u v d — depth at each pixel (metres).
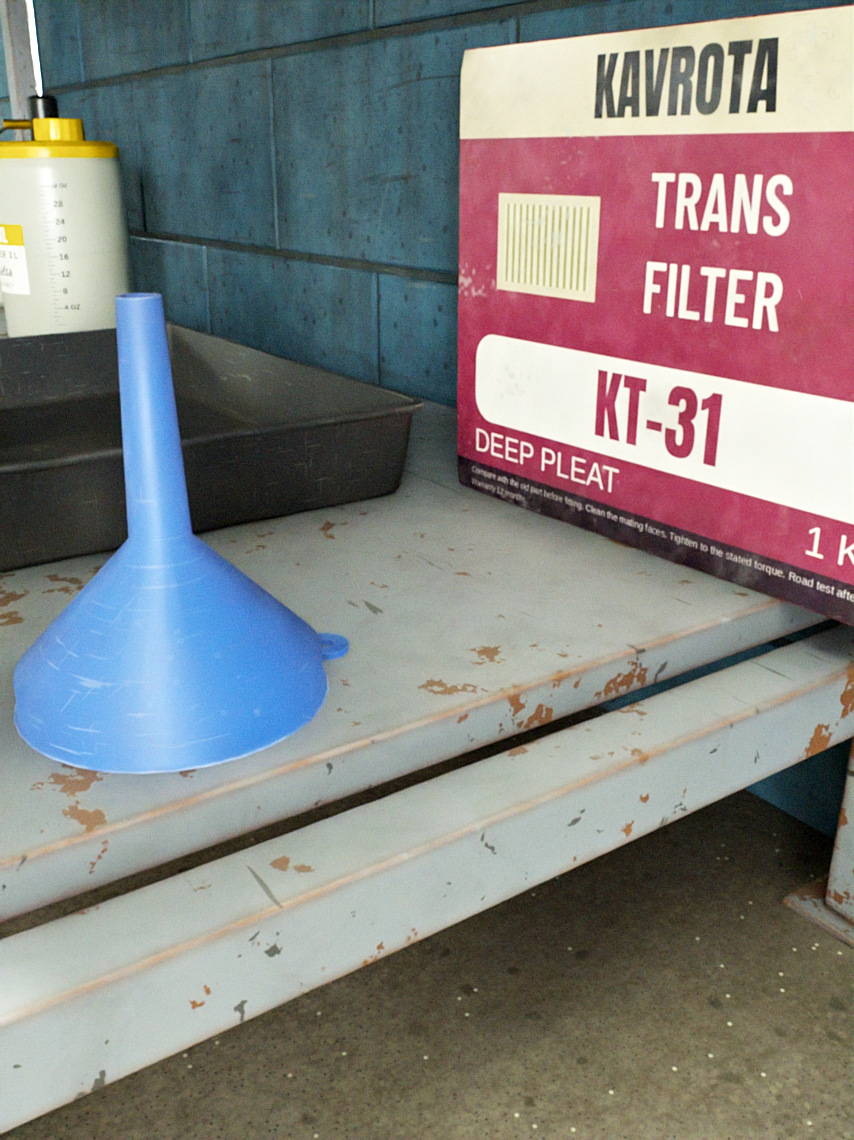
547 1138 0.489
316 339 1.142
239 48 1.152
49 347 0.916
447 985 0.581
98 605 0.391
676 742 0.434
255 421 0.843
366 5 0.944
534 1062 0.531
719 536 0.536
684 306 0.521
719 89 0.479
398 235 0.975
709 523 0.539
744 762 0.466
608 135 0.535
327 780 0.388
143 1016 0.320
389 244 0.990
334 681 0.437
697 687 0.479
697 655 0.492
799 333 0.474
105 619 0.387
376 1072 0.525
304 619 0.496
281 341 1.211
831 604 0.493
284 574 0.549
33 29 1.176
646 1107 0.505
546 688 0.440
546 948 0.608
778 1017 0.558
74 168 1.150
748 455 0.510
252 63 1.135
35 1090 0.306
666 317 0.531
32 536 0.550
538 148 0.575
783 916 0.633
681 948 0.608
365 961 0.368
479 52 0.596
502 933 0.620
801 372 0.478
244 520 0.621
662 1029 0.551
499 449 0.657
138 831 0.348
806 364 0.475
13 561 0.550
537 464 0.633
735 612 0.502
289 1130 0.493
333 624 0.490
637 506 0.576
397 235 0.976
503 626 0.488
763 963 0.596
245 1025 0.554
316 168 1.071
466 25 0.840
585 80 0.539
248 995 0.342
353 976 0.588
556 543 0.593
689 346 0.524
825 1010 0.562
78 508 0.558
